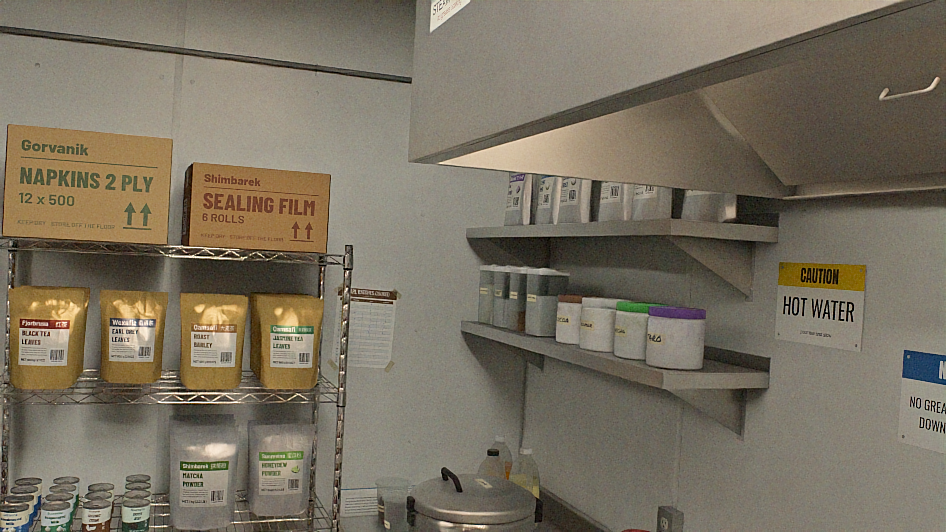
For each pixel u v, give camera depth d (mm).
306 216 2436
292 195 2417
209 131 2715
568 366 2843
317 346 2476
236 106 2743
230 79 2733
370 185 2918
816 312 1768
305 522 2876
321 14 2834
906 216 1563
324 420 2888
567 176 1626
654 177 1698
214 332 2362
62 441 2586
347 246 2430
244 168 2361
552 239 3004
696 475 2143
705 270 2149
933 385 1485
